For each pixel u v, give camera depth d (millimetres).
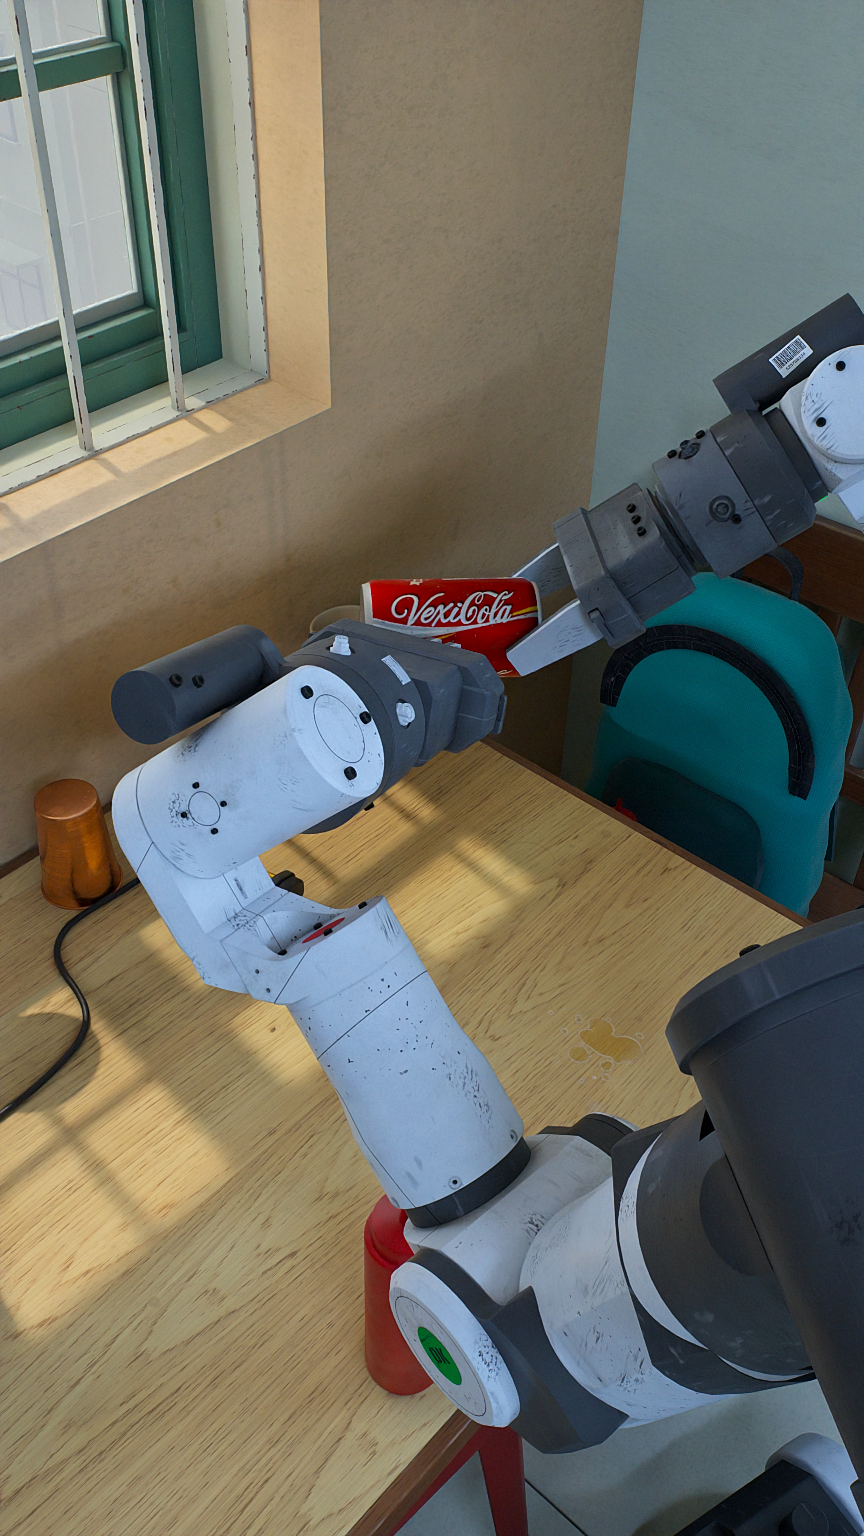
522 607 926
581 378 1727
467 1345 580
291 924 682
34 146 1149
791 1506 1428
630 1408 542
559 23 1407
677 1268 440
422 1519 1614
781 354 877
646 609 906
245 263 1386
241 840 634
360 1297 1015
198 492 1324
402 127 1309
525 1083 1157
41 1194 1074
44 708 1301
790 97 1432
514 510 1749
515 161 1451
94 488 1281
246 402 1414
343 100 1241
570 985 1237
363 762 629
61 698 1312
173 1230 1053
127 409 1400
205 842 636
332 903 1308
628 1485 1646
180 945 655
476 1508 1624
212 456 1329
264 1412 952
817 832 1590
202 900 655
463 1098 633
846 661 1720
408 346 1456
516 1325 563
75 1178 1085
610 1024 1205
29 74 1115
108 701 1361
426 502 1603
